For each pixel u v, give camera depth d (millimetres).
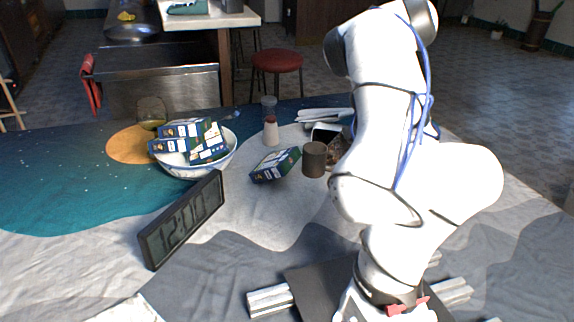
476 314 761
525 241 941
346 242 920
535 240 945
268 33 5418
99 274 817
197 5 1556
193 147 1031
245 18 1557
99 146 1264
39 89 3478
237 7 1604
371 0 4851
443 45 5145
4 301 755
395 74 516
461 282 780
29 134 1318
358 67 553
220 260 860
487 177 482
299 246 904
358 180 456
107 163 1179
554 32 4919
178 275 821
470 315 758
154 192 1063
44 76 3753
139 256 863
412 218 486
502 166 2595
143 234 761
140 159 1204
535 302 789
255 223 967
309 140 1340
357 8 4847
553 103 3552
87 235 914
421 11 613
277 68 2099
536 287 822
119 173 1136
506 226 986
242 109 1541
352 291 641
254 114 1505
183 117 1464
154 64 1606
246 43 4954
